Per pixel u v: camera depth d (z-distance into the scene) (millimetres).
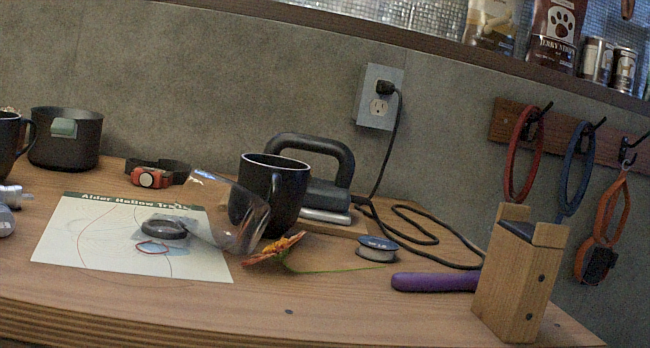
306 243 705
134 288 470
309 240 720
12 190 574
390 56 1045
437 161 1111
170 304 456
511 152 1088
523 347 495
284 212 668
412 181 1109
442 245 816
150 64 960
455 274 630
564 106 1145
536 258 483
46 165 788
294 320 478
